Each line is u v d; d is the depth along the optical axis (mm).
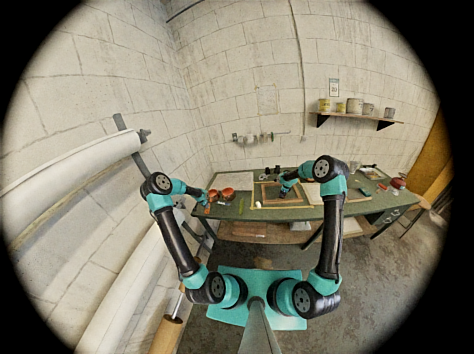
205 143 1273
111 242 308
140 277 257
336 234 199
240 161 1318
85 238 205
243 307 299
